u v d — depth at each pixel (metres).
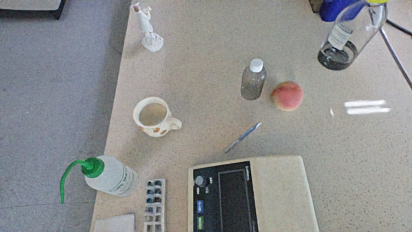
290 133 0.606
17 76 2.007
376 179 0.537
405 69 0.662
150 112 0.635
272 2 0.839
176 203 0.551
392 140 0.575
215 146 0.607
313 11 0.793
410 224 0.497
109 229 0.536
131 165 0.604
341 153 0.571
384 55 0.690
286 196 0.427
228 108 0.656
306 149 0.583
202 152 0.603
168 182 0.575
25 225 1.437
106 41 2.110
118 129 0.657
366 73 0.668
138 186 0.578
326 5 0.737
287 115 0.630
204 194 0.489
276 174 0.446
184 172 0.583
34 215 1.458
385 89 0.640
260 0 0.849
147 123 0.633
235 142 0.593
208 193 0.485
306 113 0.628
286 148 0.588
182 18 0.843
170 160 0.601
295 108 0.637
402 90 0.634
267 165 0.456
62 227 1.409
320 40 0.739
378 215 0.505
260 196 0.431
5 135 1.745
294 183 0.436
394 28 0.731
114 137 0.646
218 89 0.689
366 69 0.674
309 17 0.789
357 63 0.686
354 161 0.559
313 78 0.676
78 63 2.016
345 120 0.609
